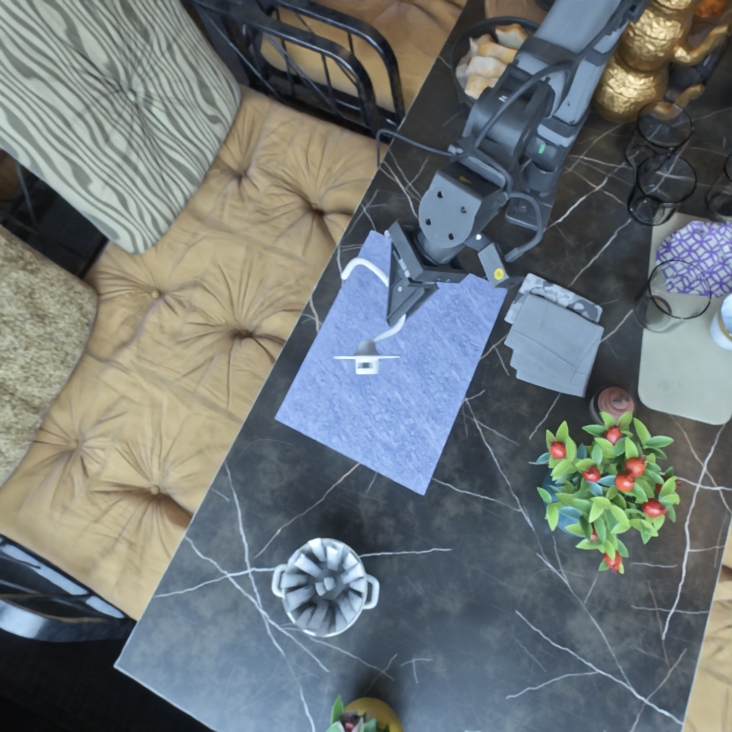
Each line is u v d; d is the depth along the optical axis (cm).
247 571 78.0
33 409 105.6
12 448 102.8
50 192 147.5
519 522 79.6
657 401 84.5
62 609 145.6
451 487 81.3
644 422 83.9
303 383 86.7
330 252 123.3
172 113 116.3
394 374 86.9
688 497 80.3
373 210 96.6
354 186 128.2
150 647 75.1
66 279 109.8
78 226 182.9
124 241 119.3
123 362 114.9
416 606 76.2
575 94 74.3
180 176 120.8
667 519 79.4
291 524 80.0
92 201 109.8
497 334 88.9
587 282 91.6
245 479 82.1
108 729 136.7
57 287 107.3
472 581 77.2
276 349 117.0
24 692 137.8
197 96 120.0
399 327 69.5
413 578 77.4
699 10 105.3
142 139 111.8
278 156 133.1
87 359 115.9
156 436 111.4
